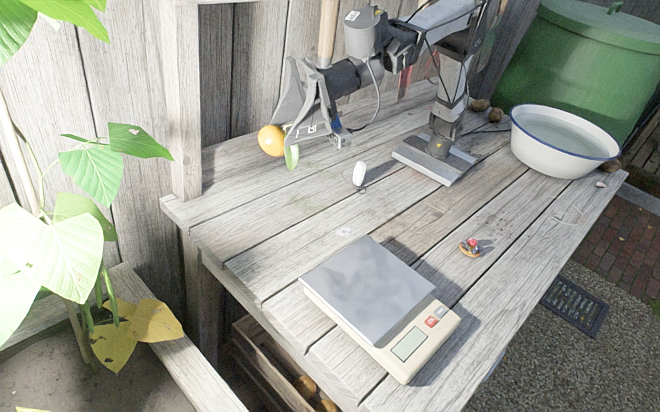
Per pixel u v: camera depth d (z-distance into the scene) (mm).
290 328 687
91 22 415
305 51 1048
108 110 759
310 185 1007
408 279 760
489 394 1634
